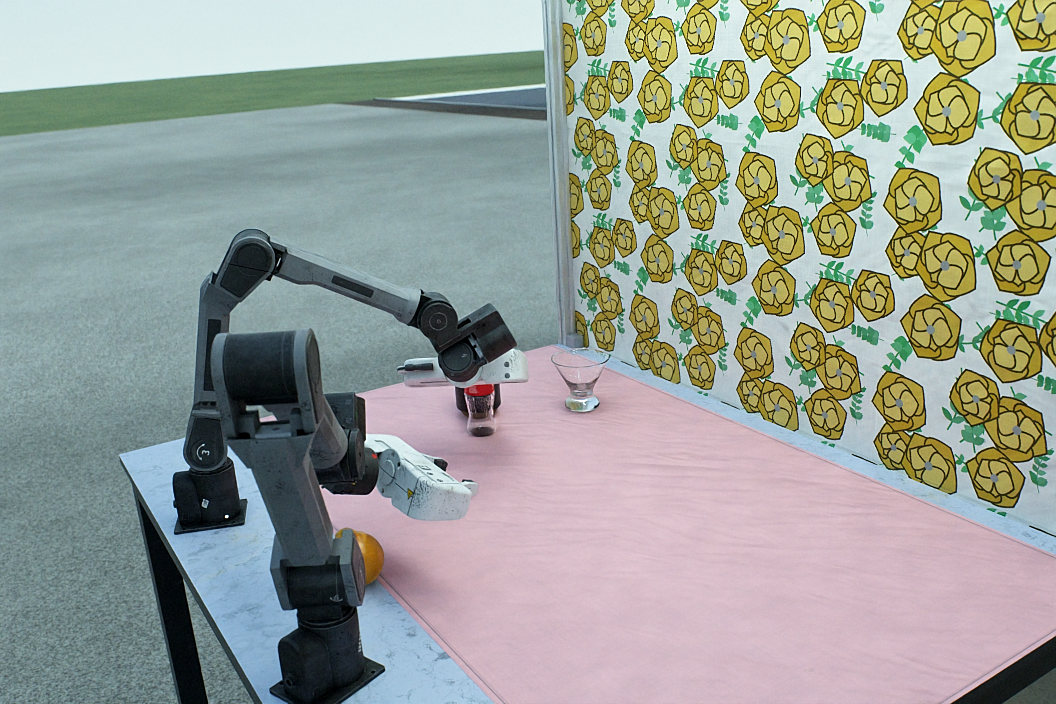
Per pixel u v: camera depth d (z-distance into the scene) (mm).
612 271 1961
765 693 992
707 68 1606
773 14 1461
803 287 1530
